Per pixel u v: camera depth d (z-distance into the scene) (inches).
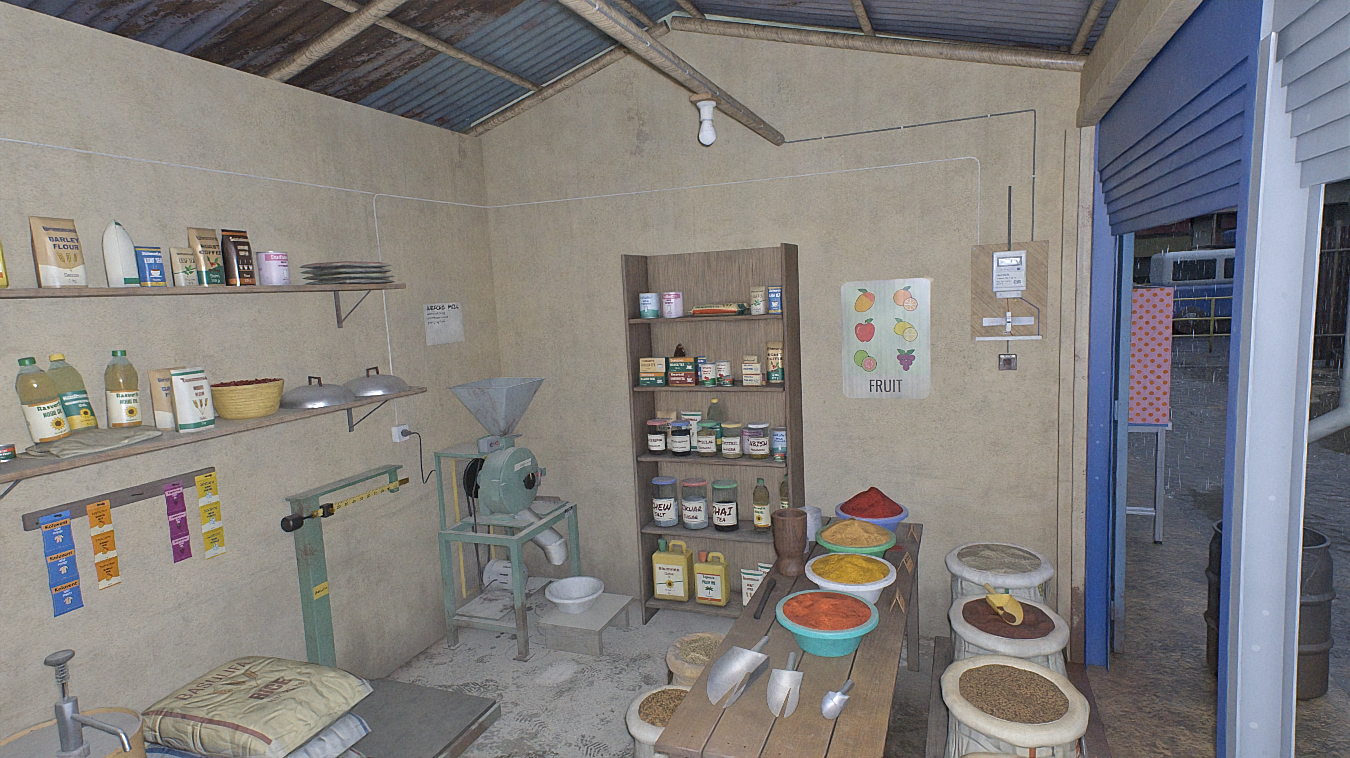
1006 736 75.32
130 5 97.33
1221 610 58.74
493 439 139.63
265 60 117.51
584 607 143.70
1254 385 54.27
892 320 134.88
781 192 139.34
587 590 150.64
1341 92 44.71
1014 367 127.47
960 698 80.83
